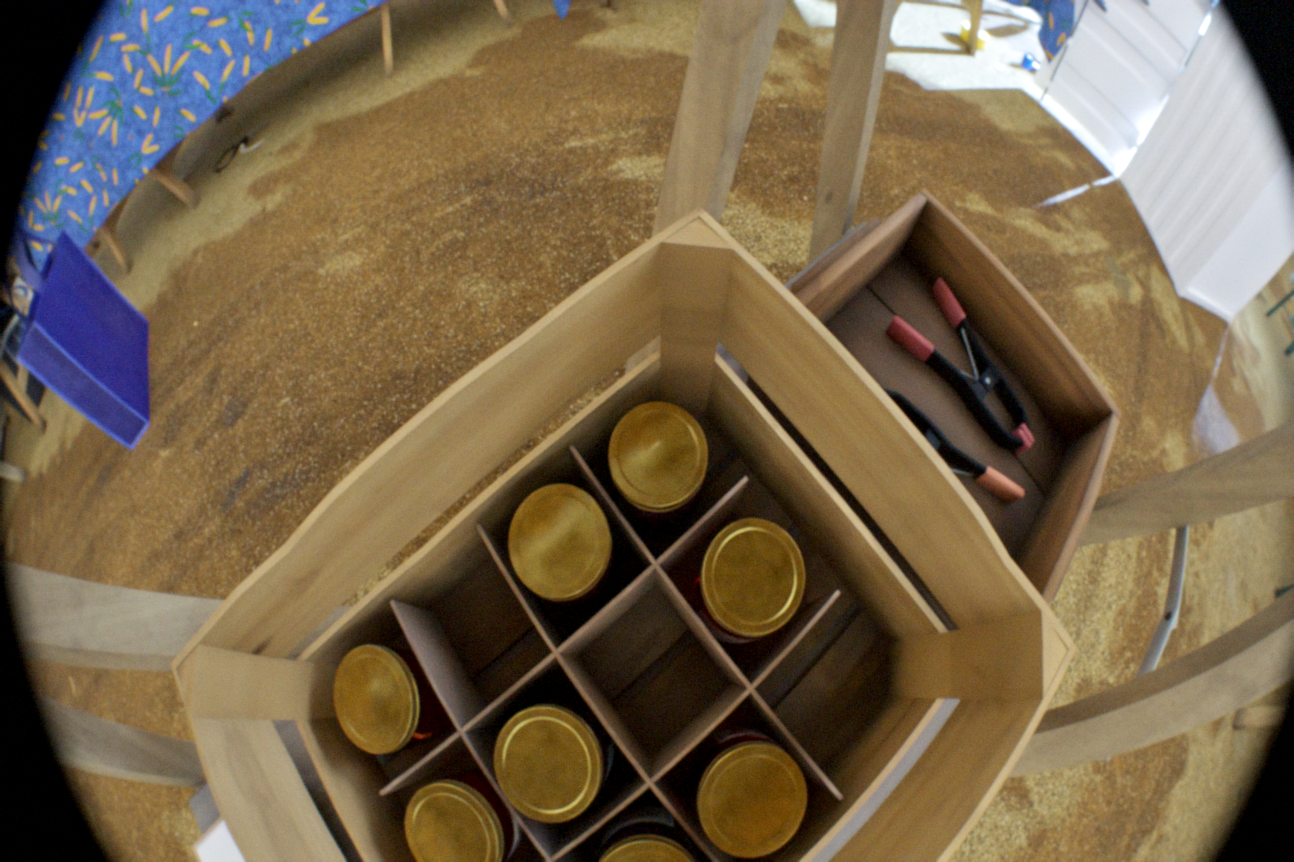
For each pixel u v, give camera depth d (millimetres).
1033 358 397
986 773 157
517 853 280
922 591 357
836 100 387
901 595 291
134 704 427
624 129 906
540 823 255
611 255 770
